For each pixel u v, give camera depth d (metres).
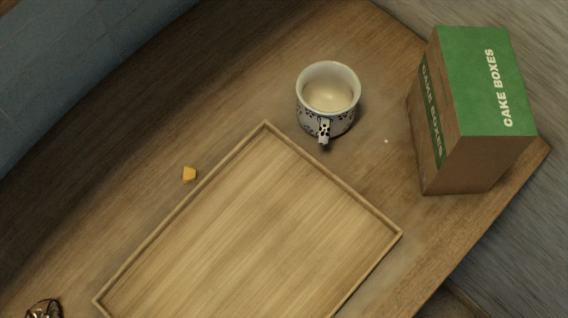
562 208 0.939
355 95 0.730
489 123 0.604
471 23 0.750
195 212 0.758
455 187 0.764
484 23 0.729
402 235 0.776
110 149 0.779
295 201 0.771
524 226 1.089
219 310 0.729
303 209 0.769
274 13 0.853
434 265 0.769
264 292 0.739
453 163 0.675
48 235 0.742
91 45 0.720
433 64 0.662
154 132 0.789
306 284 0.745
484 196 0.799
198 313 0.726
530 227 1.074
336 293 0.745
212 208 0.761
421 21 0.830
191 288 0.734
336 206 0.773
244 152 0.784
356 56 0.841
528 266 1.202
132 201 0.762
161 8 0.789
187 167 0.757
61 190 0.759
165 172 0.776
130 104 0.798
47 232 0.743
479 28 0.637
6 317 0.709
